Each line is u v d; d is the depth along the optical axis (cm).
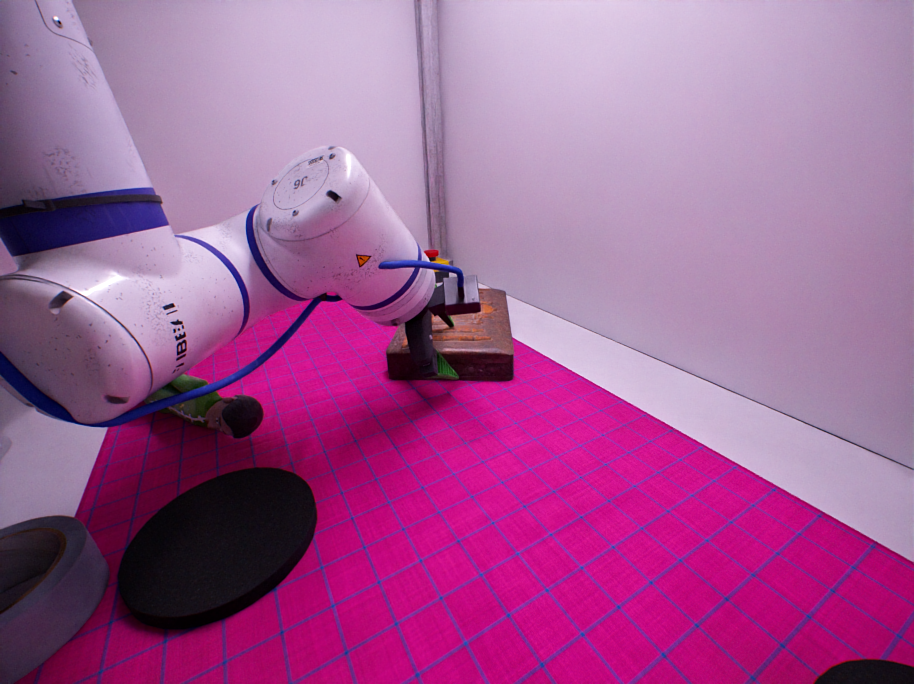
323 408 54.1
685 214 55.1
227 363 67.3
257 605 30.3
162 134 81.3
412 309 43.7
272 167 92.6
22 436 50.8
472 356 57.8
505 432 48.2
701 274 55.0
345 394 57.2
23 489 42.3
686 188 54.2
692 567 31.9
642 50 55.2
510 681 25.4
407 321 49.0
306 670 26.3
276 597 30.8
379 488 40.7
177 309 27.3
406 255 39.4
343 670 26.2
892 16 35.5
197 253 31.2
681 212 55.5
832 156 40.9
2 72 20.9
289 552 32.6
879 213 38.9
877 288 40.2
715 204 51.5
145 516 38.4
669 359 62.2
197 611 28.5
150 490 41.4
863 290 41.1
